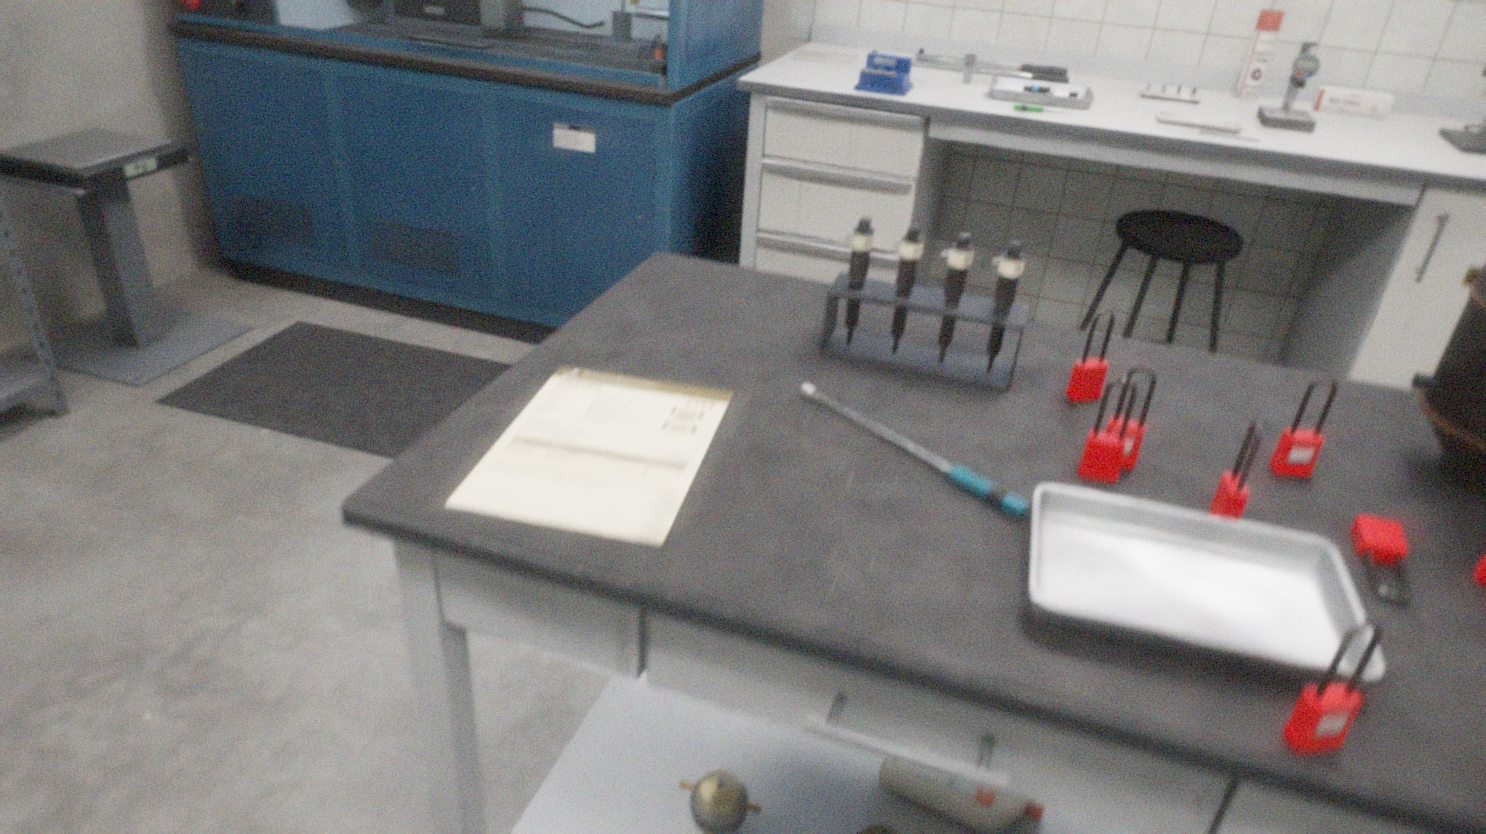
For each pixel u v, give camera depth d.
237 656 1.923
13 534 2.202
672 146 2.710
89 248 2.854
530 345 3.186
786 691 0.875
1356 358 2.485
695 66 2.740
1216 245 2.567
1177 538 0.933
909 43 3.156
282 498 2.382
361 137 3.024
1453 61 2.736
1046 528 0.940
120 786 1.650
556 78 2.705
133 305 2.924
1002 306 1.172
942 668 0.772
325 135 3.065
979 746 0.830
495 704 1.857
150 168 2.741
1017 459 1.050
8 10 2.743
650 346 1.234
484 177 2.945
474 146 2.907
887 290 1.219
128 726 1.759
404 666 1.927
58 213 3.008
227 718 1.789
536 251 3.004
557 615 0.934
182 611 2.022
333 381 2.889
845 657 0.794
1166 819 0.800
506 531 0.886
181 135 3.367
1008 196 3.299
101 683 1.842
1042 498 0.950
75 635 1.945
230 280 3.489
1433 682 0.789
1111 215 3.219
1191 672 0.782
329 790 1.668
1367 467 1.081
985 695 0.765
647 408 1.094
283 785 1.671
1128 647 0.803
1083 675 0.771
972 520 0.946
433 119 2.911
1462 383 1.000
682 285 1.414
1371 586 0.894
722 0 2.821
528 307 3.113
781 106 2.637
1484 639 0.839
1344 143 2.411
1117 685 0.764
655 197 2.793
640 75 2.640
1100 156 2.468
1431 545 0.957
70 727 1.749
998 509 0.965
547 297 3.068
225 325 3.154
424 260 3.158
